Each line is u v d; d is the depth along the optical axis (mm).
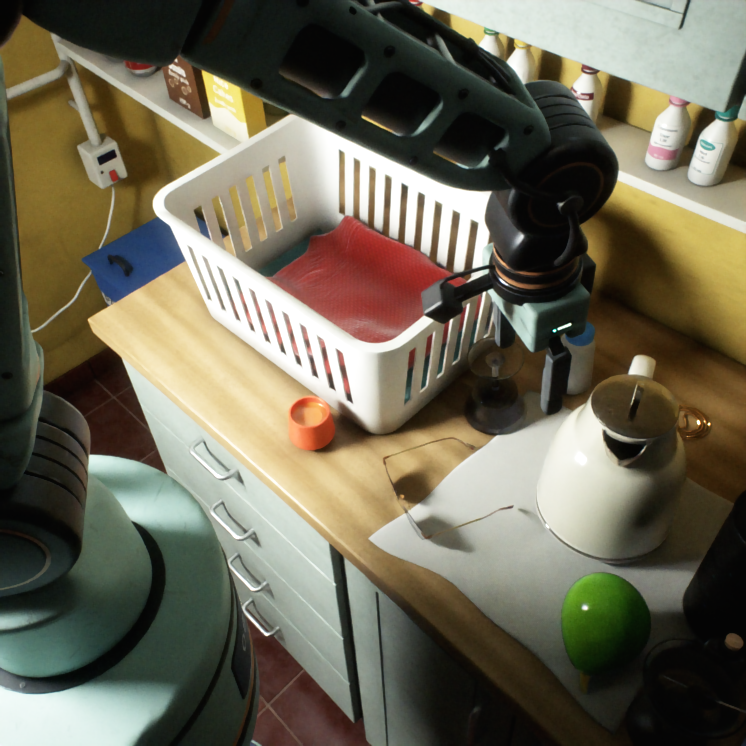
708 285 1191
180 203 1244
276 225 1511
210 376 1271
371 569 1037
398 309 1283
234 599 839
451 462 1137
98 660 732
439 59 442
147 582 756
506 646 963
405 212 1514
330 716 1811
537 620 981
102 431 2376
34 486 592
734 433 1144
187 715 734
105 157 2046
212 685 761
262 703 1838
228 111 1521
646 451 896
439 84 448
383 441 1168
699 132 1074
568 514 986
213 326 1344
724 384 1202
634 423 893
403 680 1271
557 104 527
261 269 1400
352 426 1189
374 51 424
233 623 806
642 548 994
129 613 730
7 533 585
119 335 1342
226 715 824
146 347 1321
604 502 937
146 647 737
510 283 612
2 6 353
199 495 1602
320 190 1428
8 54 1867
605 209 1246
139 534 773
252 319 1216
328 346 1071
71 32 378
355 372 1061
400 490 1111
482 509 1084
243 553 1602
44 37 1901
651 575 1012
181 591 769
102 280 2140
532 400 1201
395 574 1030
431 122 466
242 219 2150
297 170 1385
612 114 1149
